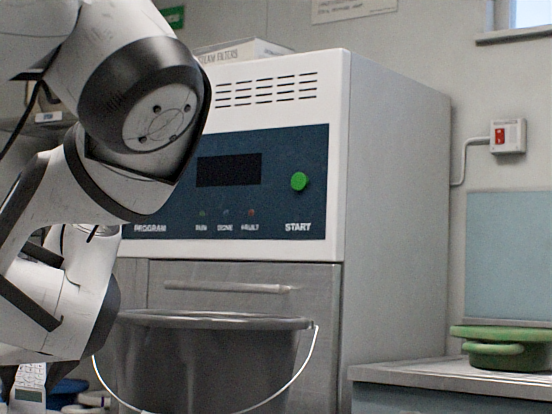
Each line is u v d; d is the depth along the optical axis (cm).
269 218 206.6
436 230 237.1
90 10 69.5
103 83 67.3
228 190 214.5
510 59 240.0
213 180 217.4
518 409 171.1
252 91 213.3
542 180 231.9
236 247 211.9
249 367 133.6
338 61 199.8
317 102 202.1
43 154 89.4
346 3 271.7
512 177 236.7
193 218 220.1
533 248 231.4
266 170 208.4
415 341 226.3
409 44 258.3
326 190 198.3
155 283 225.9
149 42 68.2
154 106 68.2
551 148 231.3
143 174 83.4
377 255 211.2
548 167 231.3
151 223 228.2
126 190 84.7
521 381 171.4
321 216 198.4
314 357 196.5
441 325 238.7
